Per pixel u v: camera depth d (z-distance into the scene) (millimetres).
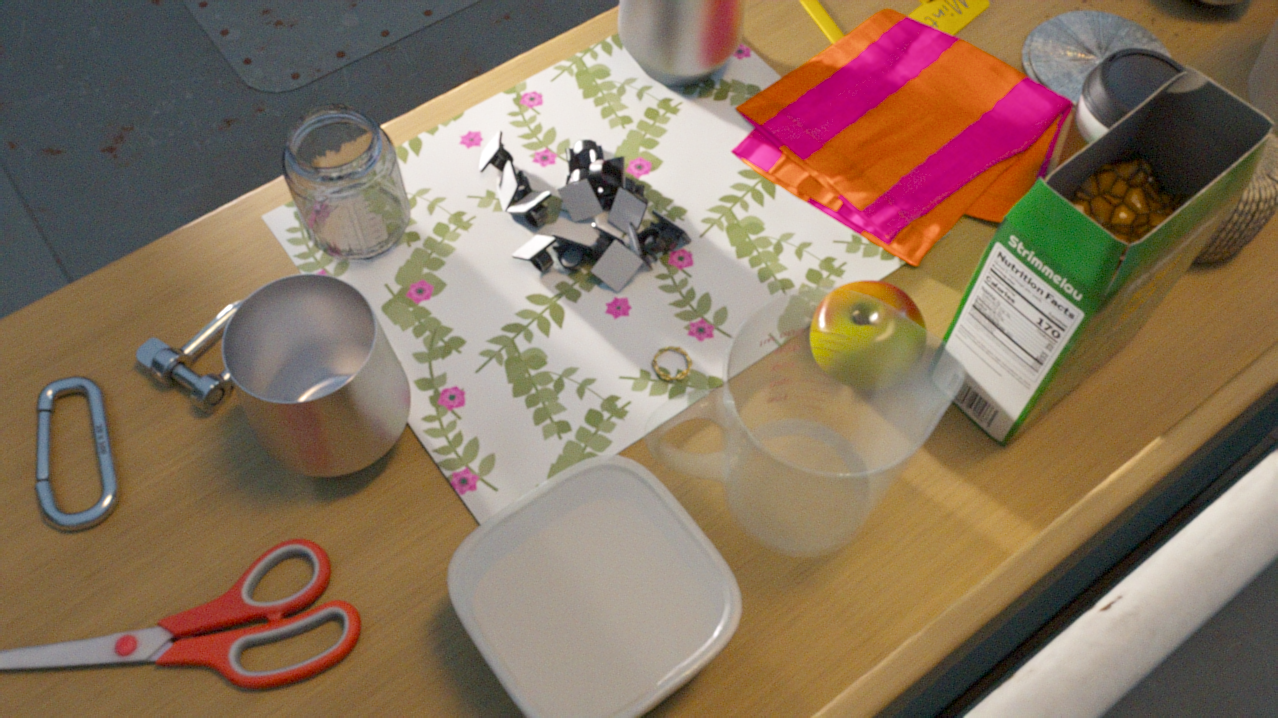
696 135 760
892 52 792
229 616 577
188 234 718
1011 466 636
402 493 625
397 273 699
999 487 629
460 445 637
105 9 2027
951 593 597
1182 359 673
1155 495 632
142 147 1856
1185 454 542
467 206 727
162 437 642
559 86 783
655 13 715
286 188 738
